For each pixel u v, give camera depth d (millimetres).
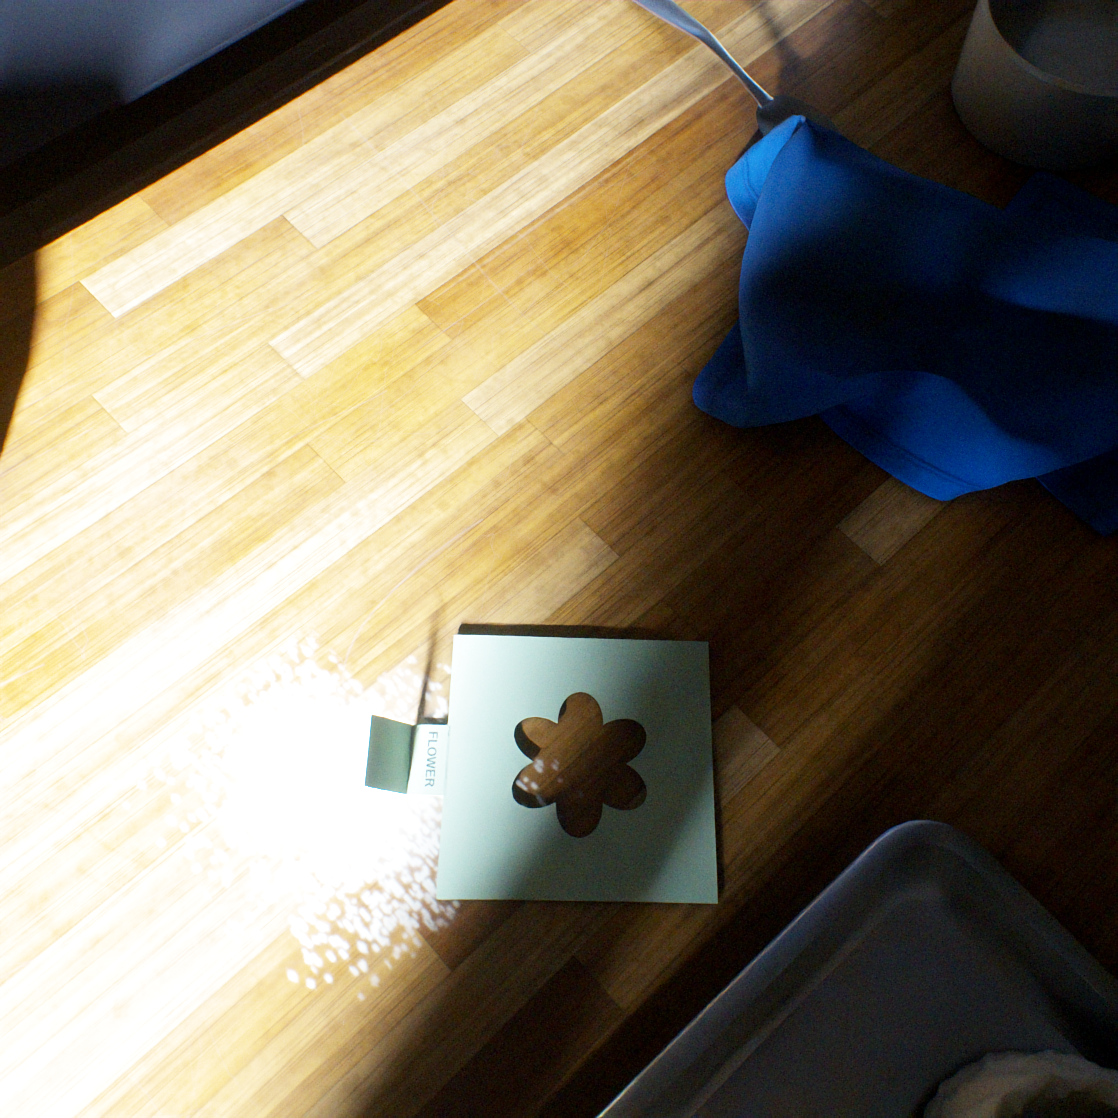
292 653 385
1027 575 411
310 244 451
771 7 514
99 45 523
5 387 419
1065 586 410
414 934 352
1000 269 436
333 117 477
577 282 452
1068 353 448
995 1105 310
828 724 385
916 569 410
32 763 366
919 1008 350
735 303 452
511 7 506
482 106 484
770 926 358
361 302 442
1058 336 451
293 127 473
